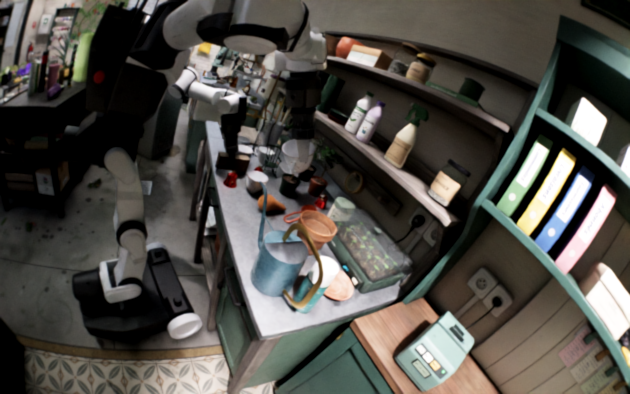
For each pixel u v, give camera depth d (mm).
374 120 900
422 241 873
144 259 825
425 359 445
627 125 236
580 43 214
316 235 717
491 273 635
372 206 1092
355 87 1233
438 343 466
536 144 388
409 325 641
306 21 286
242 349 728
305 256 604
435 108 850
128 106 453
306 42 356
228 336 895
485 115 502
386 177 1039
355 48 945
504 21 555
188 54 493
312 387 717
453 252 612
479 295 631
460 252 658
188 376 852
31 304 468
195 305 1229
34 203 853
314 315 594
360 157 1174
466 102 560
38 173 767
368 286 720
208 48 3783
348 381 586
